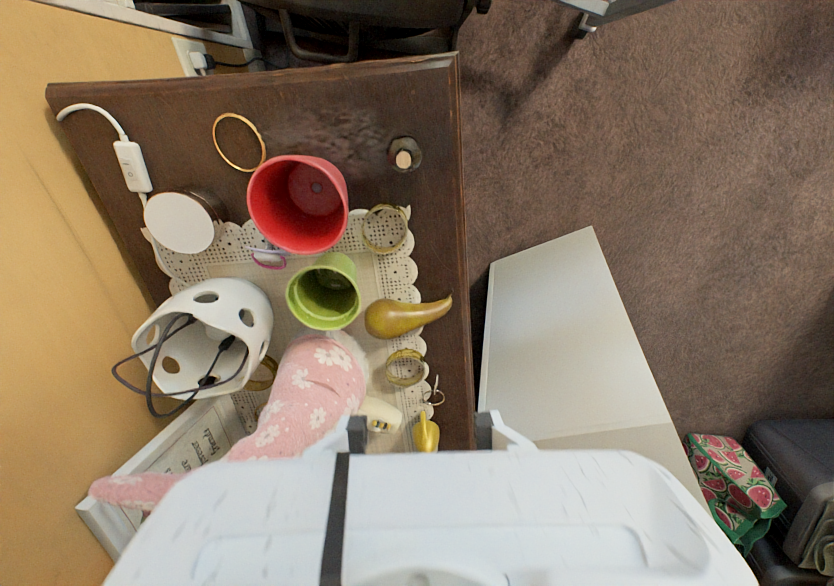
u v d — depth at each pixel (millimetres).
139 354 471
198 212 479
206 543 138
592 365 825
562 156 1257
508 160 1259
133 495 335
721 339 1589
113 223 568
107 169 504
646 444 699
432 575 111
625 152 1256
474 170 1271
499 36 1111
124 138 480
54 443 465
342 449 205
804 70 1174
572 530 139
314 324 514
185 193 475
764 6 1105
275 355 637
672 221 1363
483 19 1093
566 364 861
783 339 1590
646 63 1150
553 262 1215
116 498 332
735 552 124
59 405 473
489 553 131
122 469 523
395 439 729
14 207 448
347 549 134
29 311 450
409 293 588
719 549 124
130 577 127
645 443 698
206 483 162
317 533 140
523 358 941
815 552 1522
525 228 1364
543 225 1360
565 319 979
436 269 572
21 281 446
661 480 154
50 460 461
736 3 1099
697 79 1172
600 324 908
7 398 425
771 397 1725
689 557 123
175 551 134
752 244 1407
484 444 210
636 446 706
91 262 527
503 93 1173
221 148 493
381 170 506
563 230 1370
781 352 1619
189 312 454
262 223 444
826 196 1337
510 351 984
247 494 156
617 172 1284
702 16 1107
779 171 1297
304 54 685
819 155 1279
